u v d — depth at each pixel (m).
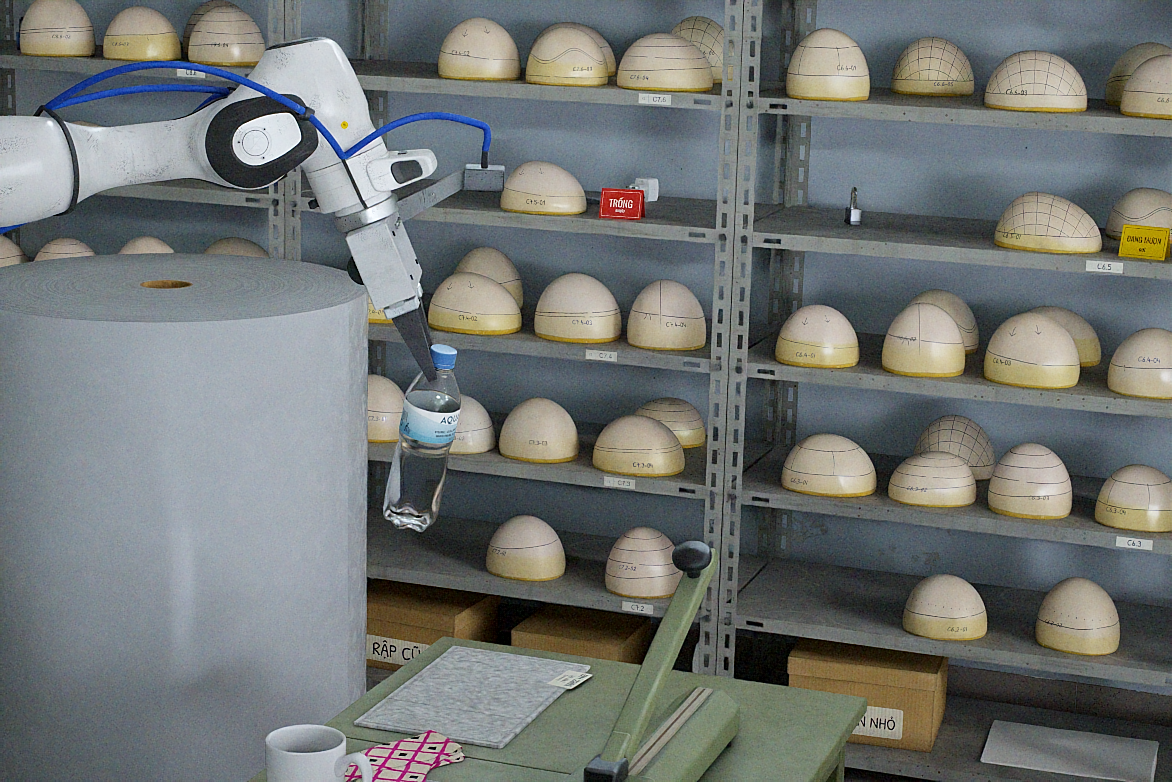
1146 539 4.382
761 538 5.134
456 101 5.297
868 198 5.002
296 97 2.252
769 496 4.633
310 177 2.300
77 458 3.163
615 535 5.376
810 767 2.548
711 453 4.656
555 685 2.777
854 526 5.164
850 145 4.992
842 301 5.069
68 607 3.217
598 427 5.173
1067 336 4.442
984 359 4.502
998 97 4.354
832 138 5.003
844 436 5.130
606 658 4.921
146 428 3.146
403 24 5.304
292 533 3.275
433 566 4.989
